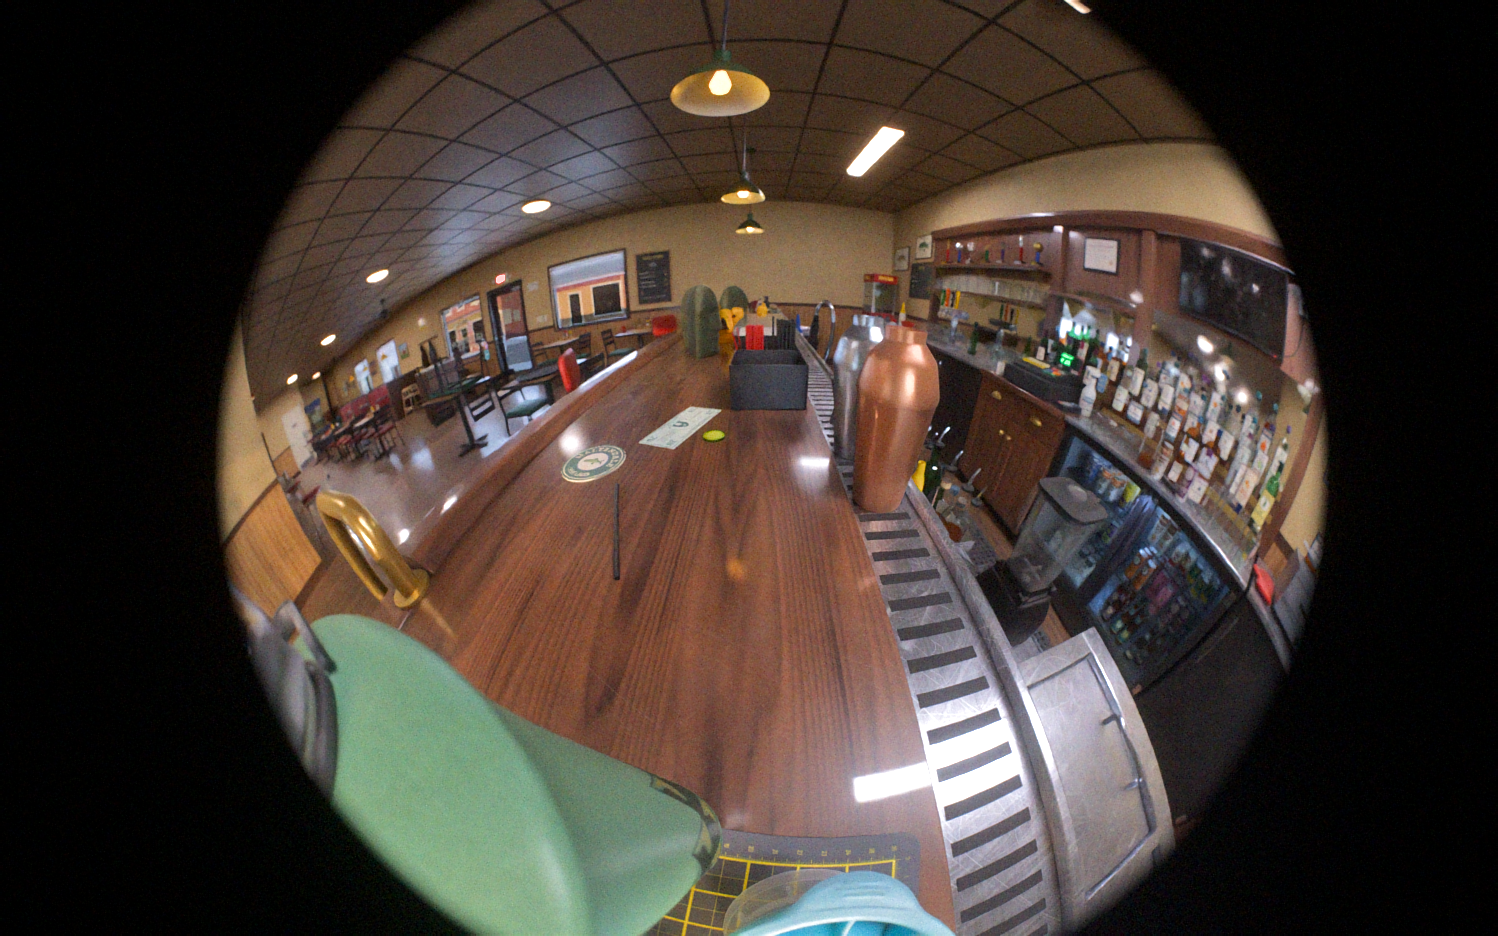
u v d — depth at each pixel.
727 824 0.094
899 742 0.134
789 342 0.653
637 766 0.119
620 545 0.278
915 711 0.151
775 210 4.006
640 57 0.572
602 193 2.663
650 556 0.269
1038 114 0.570
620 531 0.295
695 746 0.136
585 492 0.349
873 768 0.122
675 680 0.173
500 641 0.169
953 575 0.266
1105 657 0.272
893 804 0.099
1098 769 0.129
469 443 2.754
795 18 0.387
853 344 0.370
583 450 0.435
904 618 0.235
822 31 0.472
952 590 0.255
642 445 0.453
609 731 0.135
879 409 0.286
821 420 0.583
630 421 0.532
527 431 0.461
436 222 1.376
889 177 2.491
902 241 3.935
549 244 3.891
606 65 0.553
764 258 4.449
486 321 4.430
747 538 0.294
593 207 3.088
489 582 0.215
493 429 3.205
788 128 1.638
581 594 0.225
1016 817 0.072
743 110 0.549
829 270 4.568
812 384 0.781
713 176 2.756
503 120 0.627
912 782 0.109
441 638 0.149
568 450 0.441
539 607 0.206
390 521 1.509
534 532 0.282
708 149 2.003
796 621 0.218
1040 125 0.662
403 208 0.744
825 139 1.800
